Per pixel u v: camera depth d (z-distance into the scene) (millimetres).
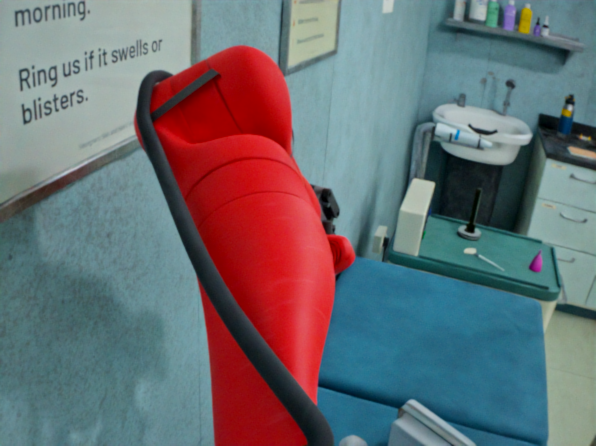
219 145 298
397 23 1776
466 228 1886
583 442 1969
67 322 483
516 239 1901
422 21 2474
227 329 237
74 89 403
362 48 1335
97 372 549
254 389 209
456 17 2679
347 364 1277
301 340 219
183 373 759
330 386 1236
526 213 2761
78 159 432
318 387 1213
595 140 2706
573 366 2386
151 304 626
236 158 288
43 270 435
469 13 2655
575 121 2752
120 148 474
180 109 338
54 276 451
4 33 320
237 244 257
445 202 2882
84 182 458
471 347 1342
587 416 2096
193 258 247
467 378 1240
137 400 647
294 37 830
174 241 642
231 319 213
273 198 270
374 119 1718
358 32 1257
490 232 1937
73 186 446
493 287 1676
